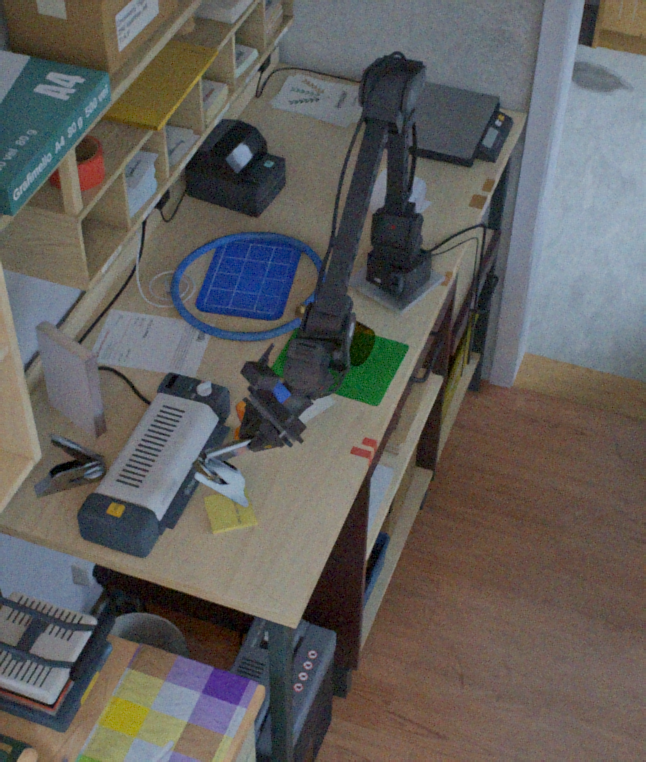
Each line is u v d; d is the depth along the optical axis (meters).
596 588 3.145
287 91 3.061
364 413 2.314
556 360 3.712
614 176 4.359
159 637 2.800
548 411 3.571
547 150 3.070
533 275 3.427
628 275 3.989
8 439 1.859
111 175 2.075
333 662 2.718
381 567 2.966
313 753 2.767
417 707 2.908
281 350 2.429
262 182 2.677
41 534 2.113
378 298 2.521
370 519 2.659
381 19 3.010
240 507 2.148
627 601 3.118
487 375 3.645
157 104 2.207
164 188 2.290
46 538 2.108
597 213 4.212
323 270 2.064
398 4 2.968
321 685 2.652
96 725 2.043
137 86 2.248
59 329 2.401
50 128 1.770
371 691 2.937
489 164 2.861
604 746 2.842
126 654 2.138
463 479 3.392
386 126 2.065
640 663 2.994
